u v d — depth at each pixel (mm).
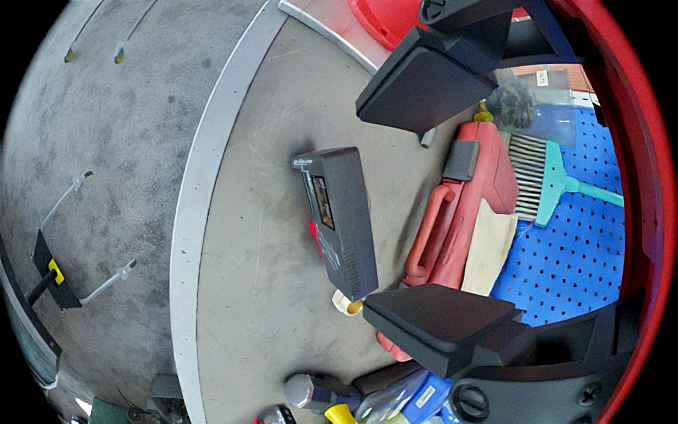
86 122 418
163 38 518
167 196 768
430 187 253
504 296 432
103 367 552
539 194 347
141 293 753
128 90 520
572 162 303
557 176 292
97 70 353
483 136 218
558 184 290
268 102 139
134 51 454
